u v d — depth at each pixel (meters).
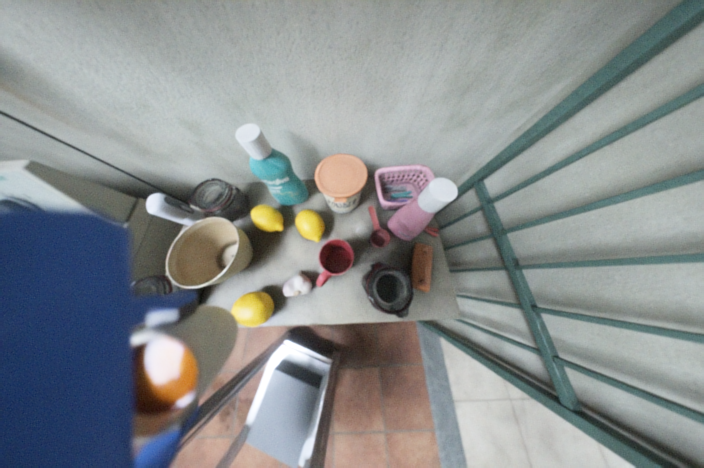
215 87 0.273
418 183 0.497
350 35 0.221
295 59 0.243
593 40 0.236
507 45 0.237
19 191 0.328
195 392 0.087
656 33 0.186
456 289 0.622
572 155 0.263
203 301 0.391
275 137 0.374
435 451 0.800
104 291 0.059
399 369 0.922
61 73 0.247
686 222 0.194
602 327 0.263
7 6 0.187
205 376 0.091
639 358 0.230
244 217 0.472
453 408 0.853
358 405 0.871
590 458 0.776
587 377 0.283
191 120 0.327
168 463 0.085
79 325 0.053
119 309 0.063
